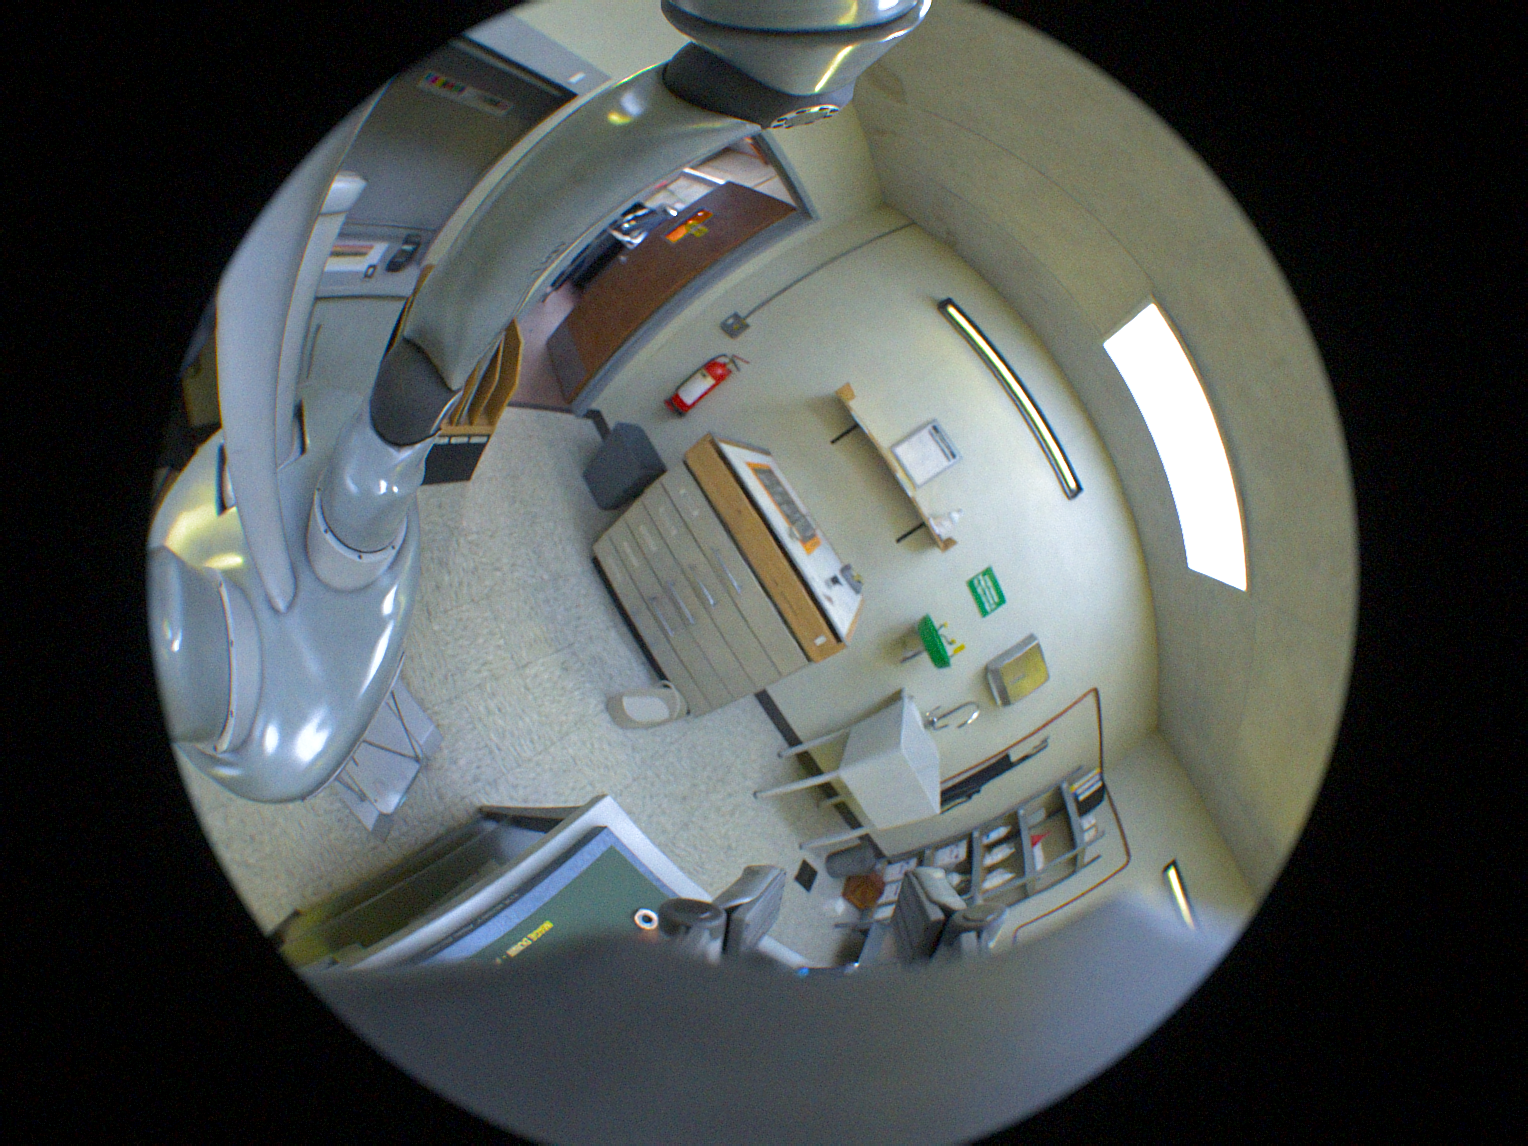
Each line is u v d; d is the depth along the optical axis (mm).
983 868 1419
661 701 1693
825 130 584
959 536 1714
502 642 1164
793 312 1792
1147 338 337
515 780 896
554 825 394
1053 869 1014
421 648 827
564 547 1693
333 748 81
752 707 2234
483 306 121
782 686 2232
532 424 1864
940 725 1895
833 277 1647
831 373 1802
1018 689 1563
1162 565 937
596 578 1780
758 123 54
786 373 1891
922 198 961
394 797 358
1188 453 406
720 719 1951
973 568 1709
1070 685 1513
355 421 120
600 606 1710
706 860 1277
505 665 1127
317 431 113
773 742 2191
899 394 1692
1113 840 712
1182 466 486
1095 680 1420
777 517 1481
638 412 2281
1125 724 1271
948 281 1384
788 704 2239
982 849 1588
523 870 215
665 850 1175
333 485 115
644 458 2129
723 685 1563
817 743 2035
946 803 1794
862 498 1877
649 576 1605
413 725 581
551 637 1382
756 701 2301
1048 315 976
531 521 1577
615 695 1501
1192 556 567
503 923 126
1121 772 1166
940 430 1638
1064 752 1538
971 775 1820
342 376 278
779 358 1886
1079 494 1297
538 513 1639
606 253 3299
